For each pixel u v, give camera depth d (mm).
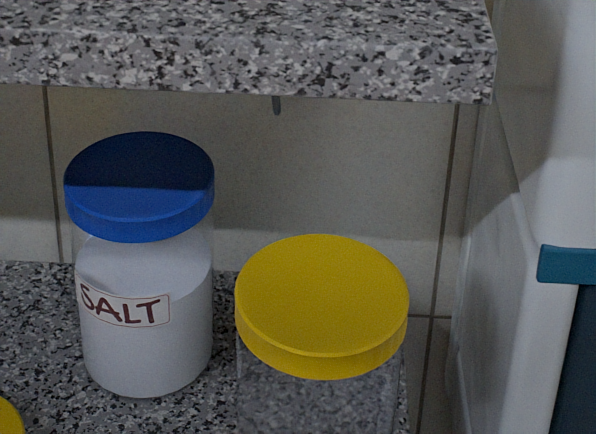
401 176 766
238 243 803
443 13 444
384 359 548
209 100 743
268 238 799
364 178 769
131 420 682
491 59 419
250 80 428
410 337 840
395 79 425
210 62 425
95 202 636
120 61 427
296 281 577
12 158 775
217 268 816
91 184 652
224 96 741
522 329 568
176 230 635
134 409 690
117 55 426
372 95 429
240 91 431
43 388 704
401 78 425
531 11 569
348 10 444
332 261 592
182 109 747
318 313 555
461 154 755
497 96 661
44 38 424
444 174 764
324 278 579
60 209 795
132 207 632
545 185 528
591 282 545
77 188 648
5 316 764
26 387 705
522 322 567
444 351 846
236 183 776
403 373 724
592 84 491
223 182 776
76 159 675
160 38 421
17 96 749
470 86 425
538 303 556
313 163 764
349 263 591
